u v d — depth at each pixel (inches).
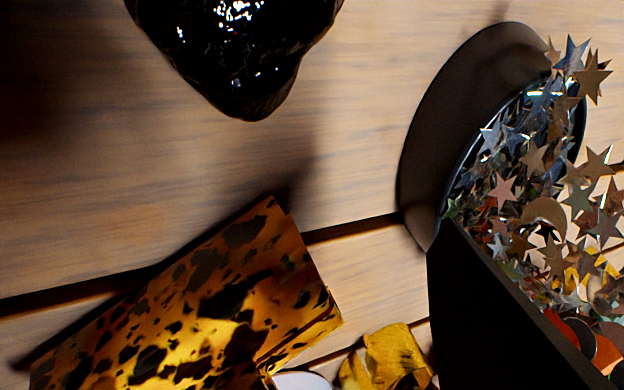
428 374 9.35
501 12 4.77
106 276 4.86
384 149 5.31
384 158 5.42
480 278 2.76
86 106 3.35
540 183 5.14
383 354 8.49
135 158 3.82
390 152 5.40
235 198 4.68
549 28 5.32
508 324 2.56
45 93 3.16
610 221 4.27
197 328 4.27
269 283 4.30
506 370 2.59
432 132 4.98
